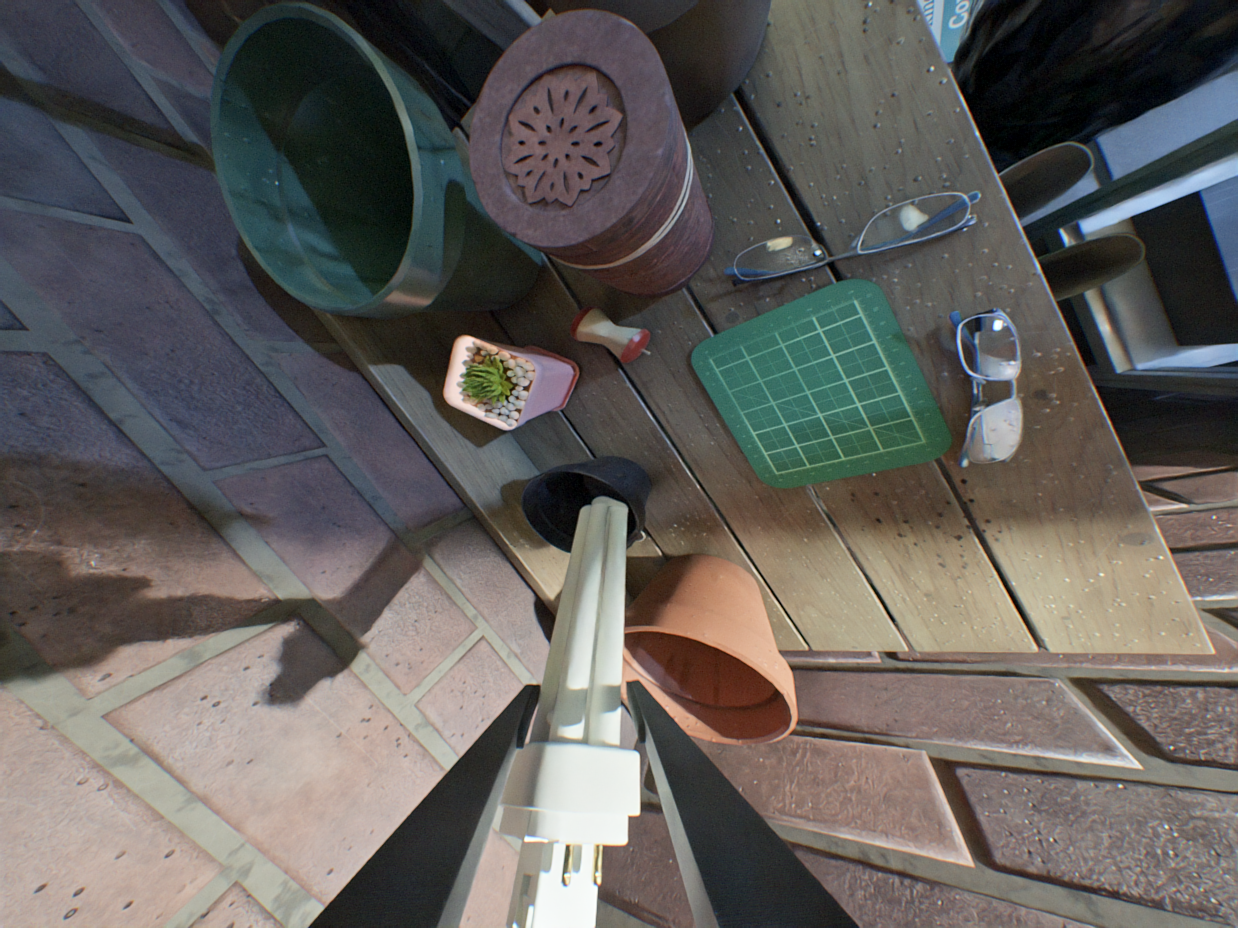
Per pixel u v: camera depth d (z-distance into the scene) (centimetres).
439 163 16.7
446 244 18.8
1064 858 18.4
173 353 20.8
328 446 25.3
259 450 21.9
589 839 7.9
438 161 16.6
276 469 22.1
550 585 32.5
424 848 5.2
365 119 21.0
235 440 21.2
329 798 17.4
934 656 31.1
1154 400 57.7
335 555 22.4
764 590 34.1
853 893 20.0
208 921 13.6
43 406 16.3
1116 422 55.8
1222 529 32.2
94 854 12.6
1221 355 57.9
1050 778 21.3
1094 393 20.1
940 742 25.1
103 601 15.1
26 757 12.5
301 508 22.1
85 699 13.9
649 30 14.6
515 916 7.4
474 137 14.3
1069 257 51.7
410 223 29.0
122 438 17.7
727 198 22.8
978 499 24.3
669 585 29.7
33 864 11.8
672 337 27.7
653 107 11.8
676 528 35.1
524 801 8.1
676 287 25.0
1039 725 23.8
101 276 20.0
